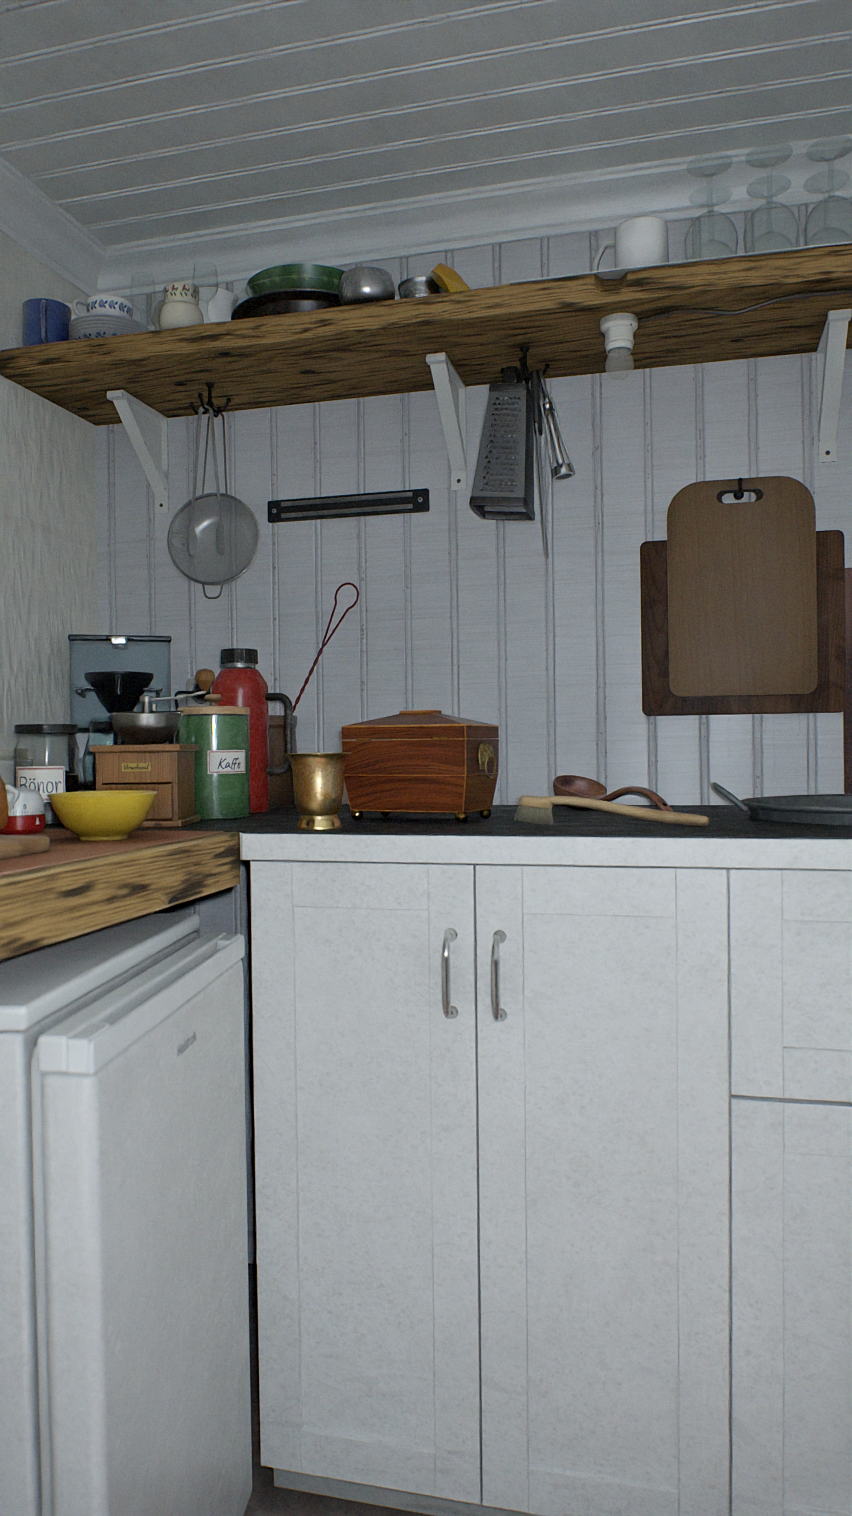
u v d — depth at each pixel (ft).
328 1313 4.278
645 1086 3.939
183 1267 3.430
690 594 5.666
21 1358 2.747
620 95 4.986
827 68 4.782
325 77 4.824
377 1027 4.214
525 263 5.987
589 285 4.927
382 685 6.227
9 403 5.851
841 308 5.010
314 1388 4.297
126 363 5.629
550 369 5.812
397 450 6.192
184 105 5.019
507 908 4.046
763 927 3.800
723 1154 3.841
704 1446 3.864
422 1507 4.305
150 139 5.301
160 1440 3.175
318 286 5.561
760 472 5.659
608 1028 3.974
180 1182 3.415
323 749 6.339
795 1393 3.803
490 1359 4.075
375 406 6.227
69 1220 2.733
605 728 5.893
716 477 5.721
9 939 2.836
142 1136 3.075
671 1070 3.914
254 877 4.321
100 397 6.169
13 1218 2.747
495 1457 4.072
